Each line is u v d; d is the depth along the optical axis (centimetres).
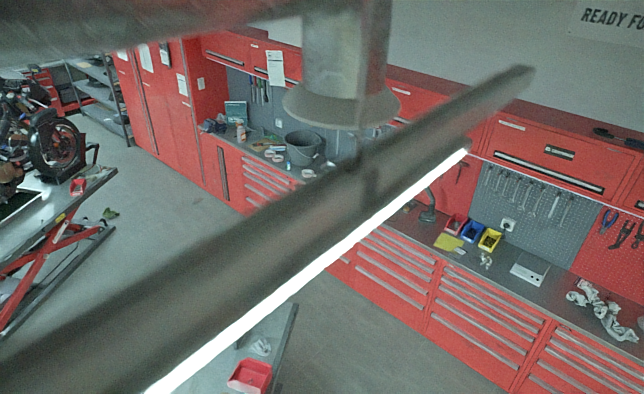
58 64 623.4
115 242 421.4
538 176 234.1
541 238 277.5
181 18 56.1
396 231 304.2
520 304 257.2
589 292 246.0
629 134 213.1
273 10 69.1
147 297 28.4
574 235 263.7
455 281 286.1
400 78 275.7
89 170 409.7
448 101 59.7
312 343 329.7
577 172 219.0
